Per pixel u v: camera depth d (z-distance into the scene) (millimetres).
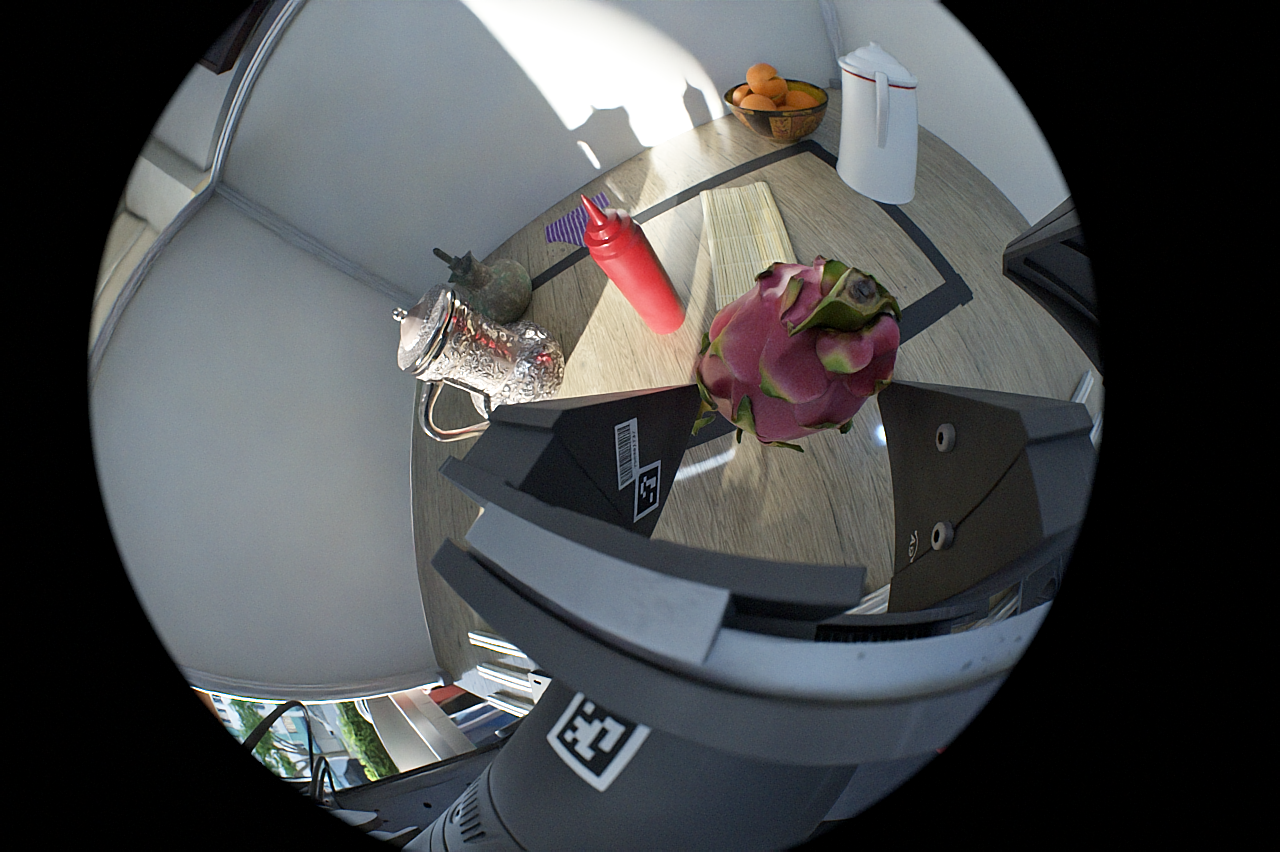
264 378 326
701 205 406
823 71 285
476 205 590
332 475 413
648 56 335
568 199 619
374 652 279
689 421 121
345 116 270
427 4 137
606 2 217
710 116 466
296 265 434
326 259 517
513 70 330
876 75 81
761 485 251
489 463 60
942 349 164
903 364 195
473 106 377
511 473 54
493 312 475
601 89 401
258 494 246
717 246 357
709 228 373
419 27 178
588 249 506
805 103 255
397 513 514
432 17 169
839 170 276
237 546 159
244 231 274
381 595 376
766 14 191
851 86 132
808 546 202
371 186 441
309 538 307
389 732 319
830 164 294
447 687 450
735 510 256
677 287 380
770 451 257
